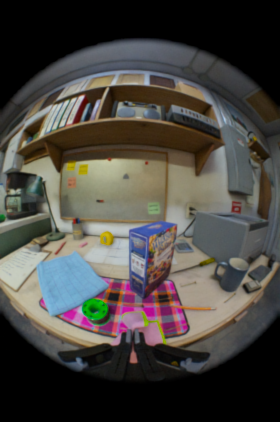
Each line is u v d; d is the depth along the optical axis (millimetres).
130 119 357
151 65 334
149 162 634
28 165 533
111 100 431
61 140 421
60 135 367
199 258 420
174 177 671
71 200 624
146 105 371
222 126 629
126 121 366
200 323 115
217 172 691
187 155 655
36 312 69
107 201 647
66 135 388
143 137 519
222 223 359
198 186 694
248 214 793
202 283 258
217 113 600
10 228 235
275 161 664
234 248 275
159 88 332
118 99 443
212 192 710
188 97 362
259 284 123
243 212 778
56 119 303
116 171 626
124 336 60
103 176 623
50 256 334
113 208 657
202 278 283
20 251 255
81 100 299
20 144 359
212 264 354
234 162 591
